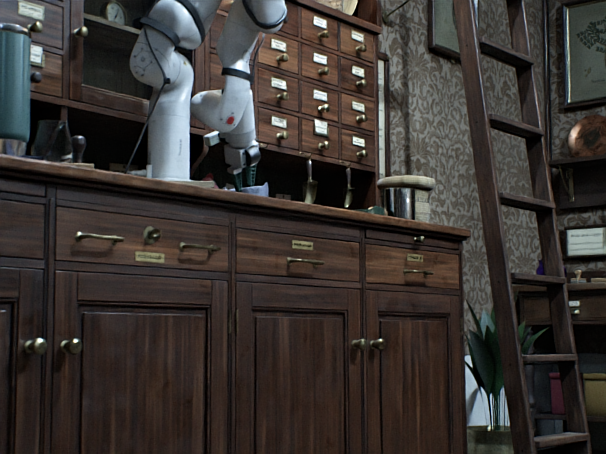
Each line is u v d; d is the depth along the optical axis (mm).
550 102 5167
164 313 2364
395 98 4148
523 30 3763
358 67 3527
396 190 3166
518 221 4880
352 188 3376
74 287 2162
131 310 2290
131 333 2277
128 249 2281
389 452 2993
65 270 2161
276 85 3190
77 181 2168
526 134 3653
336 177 3660
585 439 3474
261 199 2590
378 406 2960
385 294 3024
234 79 2618
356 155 3488
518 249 4861
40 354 2048
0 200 2039
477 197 4601
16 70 2247
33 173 2084
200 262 2449
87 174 2173
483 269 4598
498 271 3323
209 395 2448
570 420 3551
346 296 2879
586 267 4994
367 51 3577
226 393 2488
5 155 2024
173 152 2515
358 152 3494
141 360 2294
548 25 5206
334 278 2843
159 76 2478
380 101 4056
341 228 2882
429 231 3191
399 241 3095
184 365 2393
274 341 2640
